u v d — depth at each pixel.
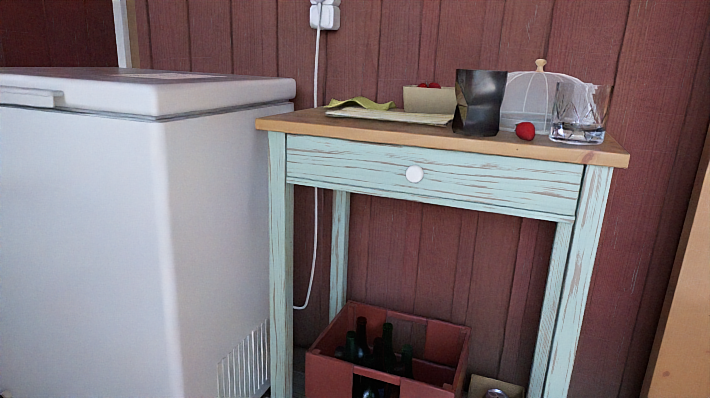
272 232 0.960
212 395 1.016
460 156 0.787
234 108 0.970
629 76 1.012
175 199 0.821
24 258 0.961
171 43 1.411
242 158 0.997
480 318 1.287
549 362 0.826
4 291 1.014
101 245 0.871
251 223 1.068
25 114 0.853
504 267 1.227
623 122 1.038
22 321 1.019
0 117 0.879
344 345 1.303
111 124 0.787
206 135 0.876
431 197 0.828
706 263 0.915
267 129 0.880
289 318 1.027
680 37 0.973
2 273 1.000
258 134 1.043
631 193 1.079
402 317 1.254
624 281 1.132
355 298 1.398
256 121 0.884
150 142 0.769
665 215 1.055
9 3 1.143
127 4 1.421
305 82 1.291
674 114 1.011
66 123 0.823
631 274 1.123
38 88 0.813
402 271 1.322
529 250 1.181
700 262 0.918
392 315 1.263
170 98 0.773
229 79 0.984
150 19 1.416
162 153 0.779
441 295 1.311
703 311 0.939
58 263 0.927
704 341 0.953
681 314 0.953
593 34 1.025
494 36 1.085
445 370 1.249
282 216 0.942
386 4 1.163
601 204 0.729
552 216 0.764
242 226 1.034
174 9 1.378
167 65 1.436
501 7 1.064
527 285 1.206
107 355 0.946
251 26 1.305
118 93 0.760
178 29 1.376
